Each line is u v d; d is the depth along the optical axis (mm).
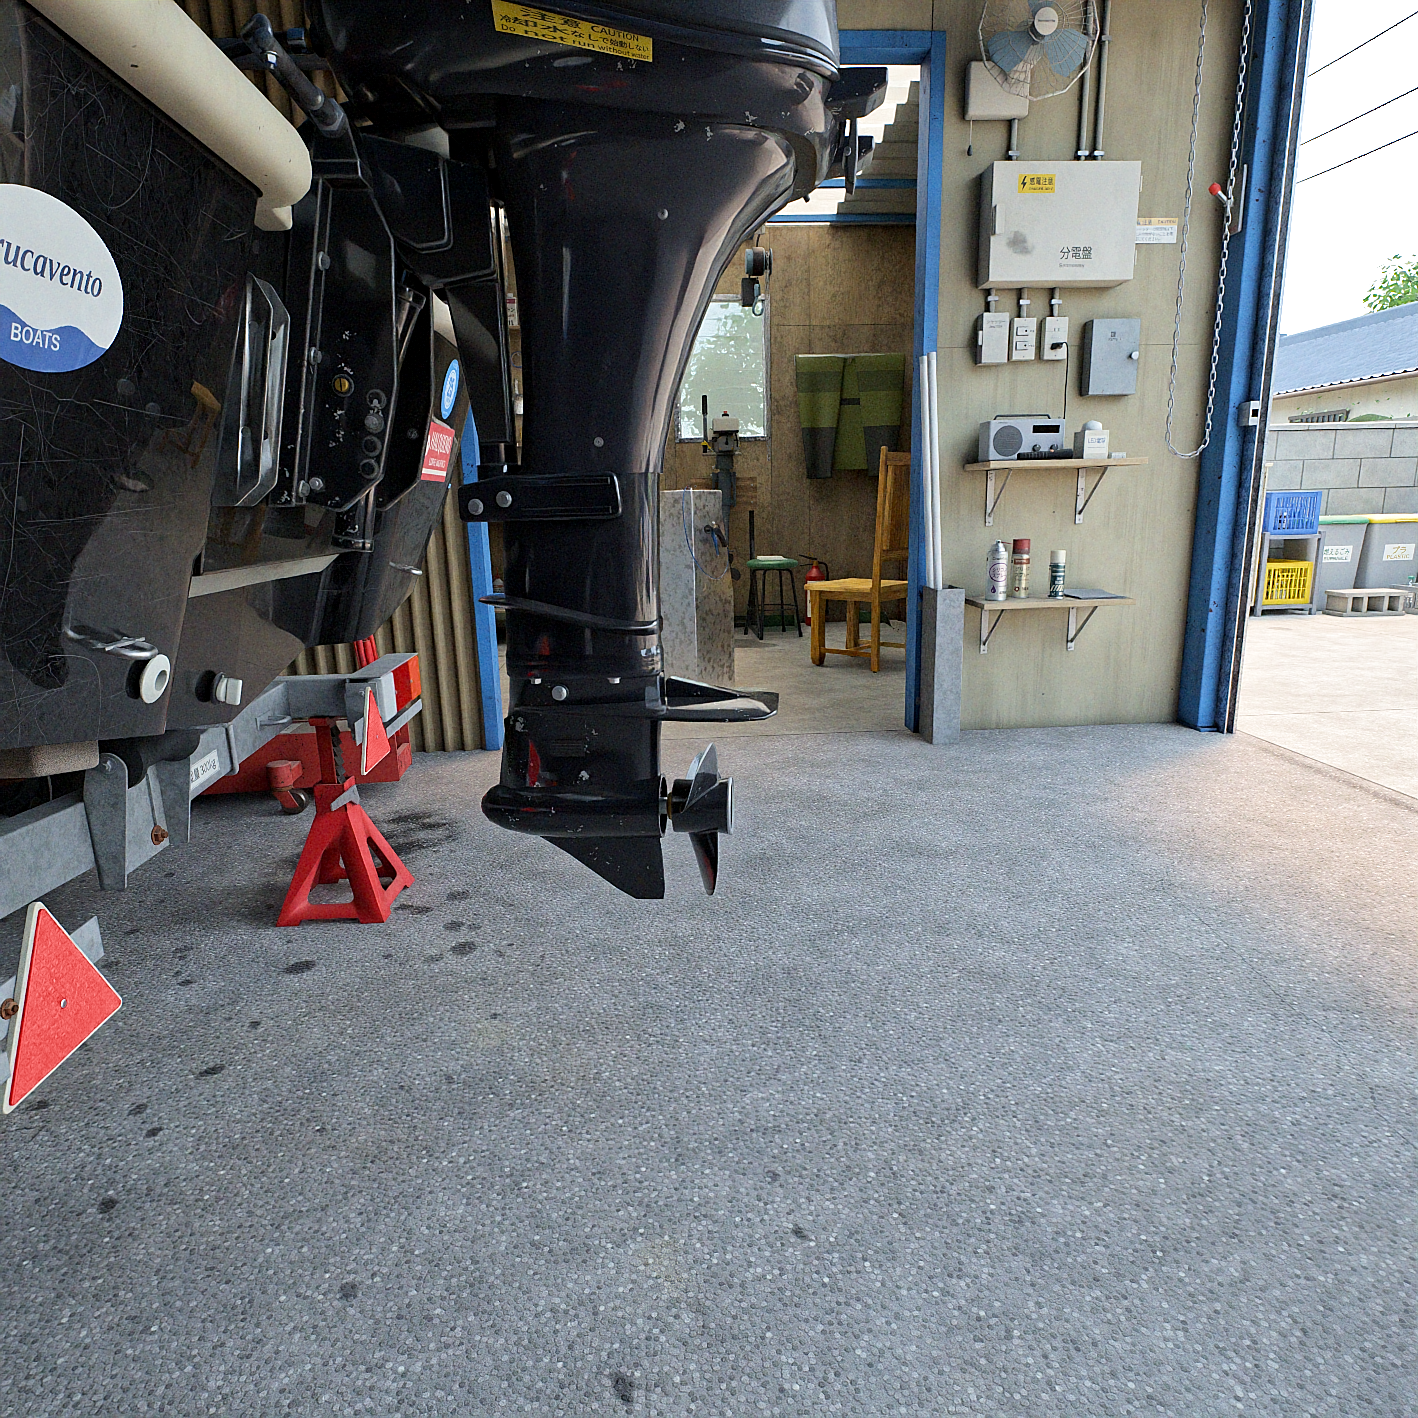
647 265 984
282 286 962
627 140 906
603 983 1530
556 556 1107
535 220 975
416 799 2529
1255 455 2827
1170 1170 1076
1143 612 3069
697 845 1222
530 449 1081
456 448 1739
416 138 1055
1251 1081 1234
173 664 841
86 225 570
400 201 996
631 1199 1052
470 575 2892
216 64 603
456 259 1031
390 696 1764
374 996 1507
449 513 2849
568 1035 1382
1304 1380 819
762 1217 1021
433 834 2252
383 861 1941
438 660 2946
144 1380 847
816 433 5562
